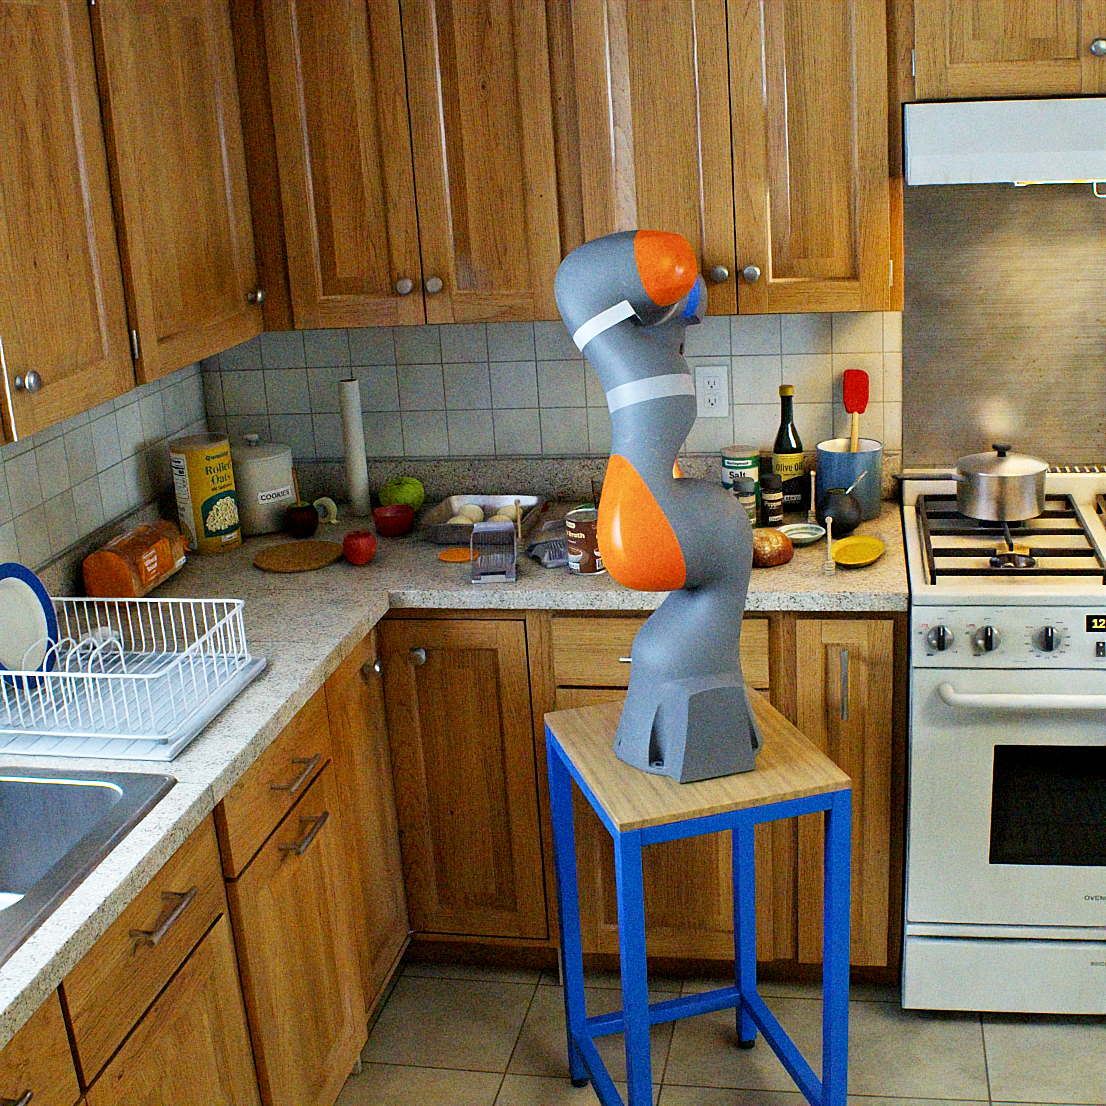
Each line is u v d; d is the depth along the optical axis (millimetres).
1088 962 2679
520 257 2859
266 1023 2260
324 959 2518
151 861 1833
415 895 3038
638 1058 2246
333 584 2836
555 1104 2680
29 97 2099
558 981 3071
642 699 2282
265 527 3195
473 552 2957
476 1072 2787
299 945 2405
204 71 2683
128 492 3058
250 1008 2228
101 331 2335
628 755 2302
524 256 2858
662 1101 2668
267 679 2375
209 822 2070
